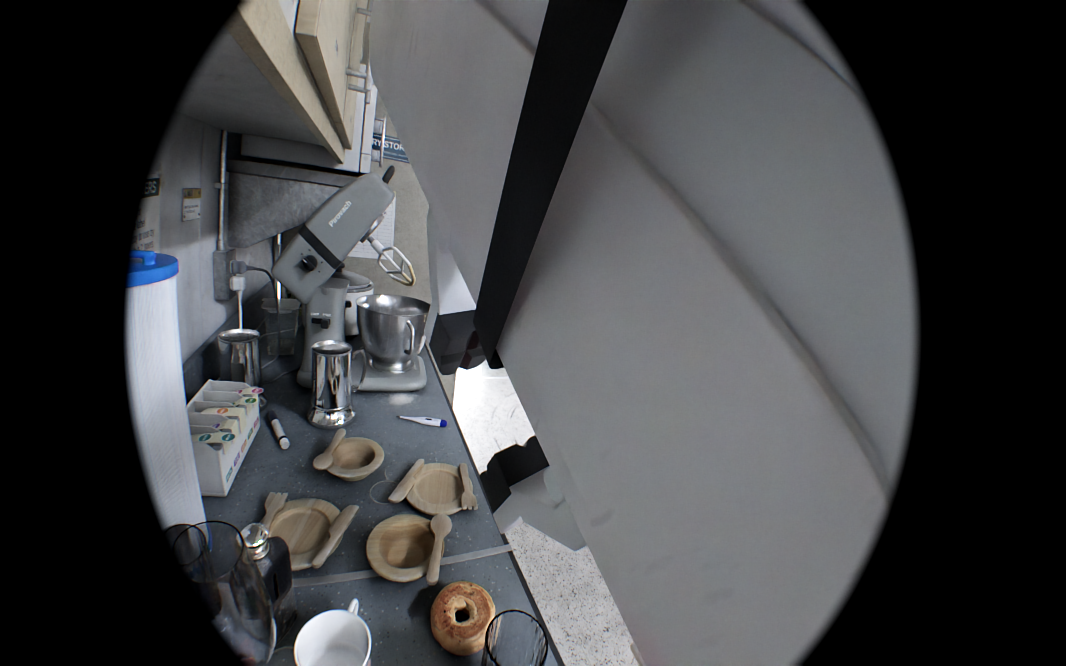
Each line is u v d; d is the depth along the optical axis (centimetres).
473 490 67.9
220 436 51.7
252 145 86.3
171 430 33.6
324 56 31.3
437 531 52.4
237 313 98.3
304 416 78.1
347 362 76.5
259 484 56.7
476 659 39.8
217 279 82.8
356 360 101.9
